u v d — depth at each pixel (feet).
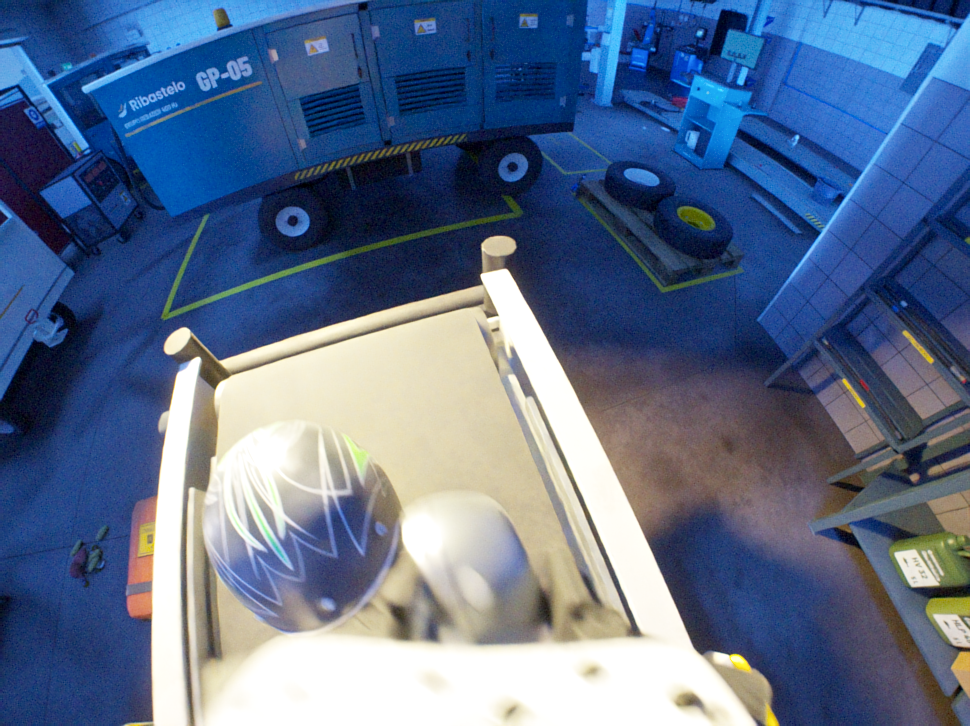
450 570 0.370
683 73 9.261
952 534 2.282
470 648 0.330
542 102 6.748
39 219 7.489
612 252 7.646
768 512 4.203
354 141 6.327
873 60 9.943
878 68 9.909
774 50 14.490
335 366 2.291
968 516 2.674
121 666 2.982
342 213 9.060
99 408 5.617
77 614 3.284
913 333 2.747
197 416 2.156
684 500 4.485
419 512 0.470
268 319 6.838
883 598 3.115
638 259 7.501
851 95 11.710
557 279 7.138
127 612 3.444
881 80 10.036
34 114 6.943
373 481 1.241
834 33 10.963
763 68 15.769
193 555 1.443
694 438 5.028
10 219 4.632
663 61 23.245
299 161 6.270
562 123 7.342
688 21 18.123
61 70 11.664
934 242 2.758
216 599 1.468
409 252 7.817
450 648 0.331
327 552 0.939
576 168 10.185
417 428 2.021
